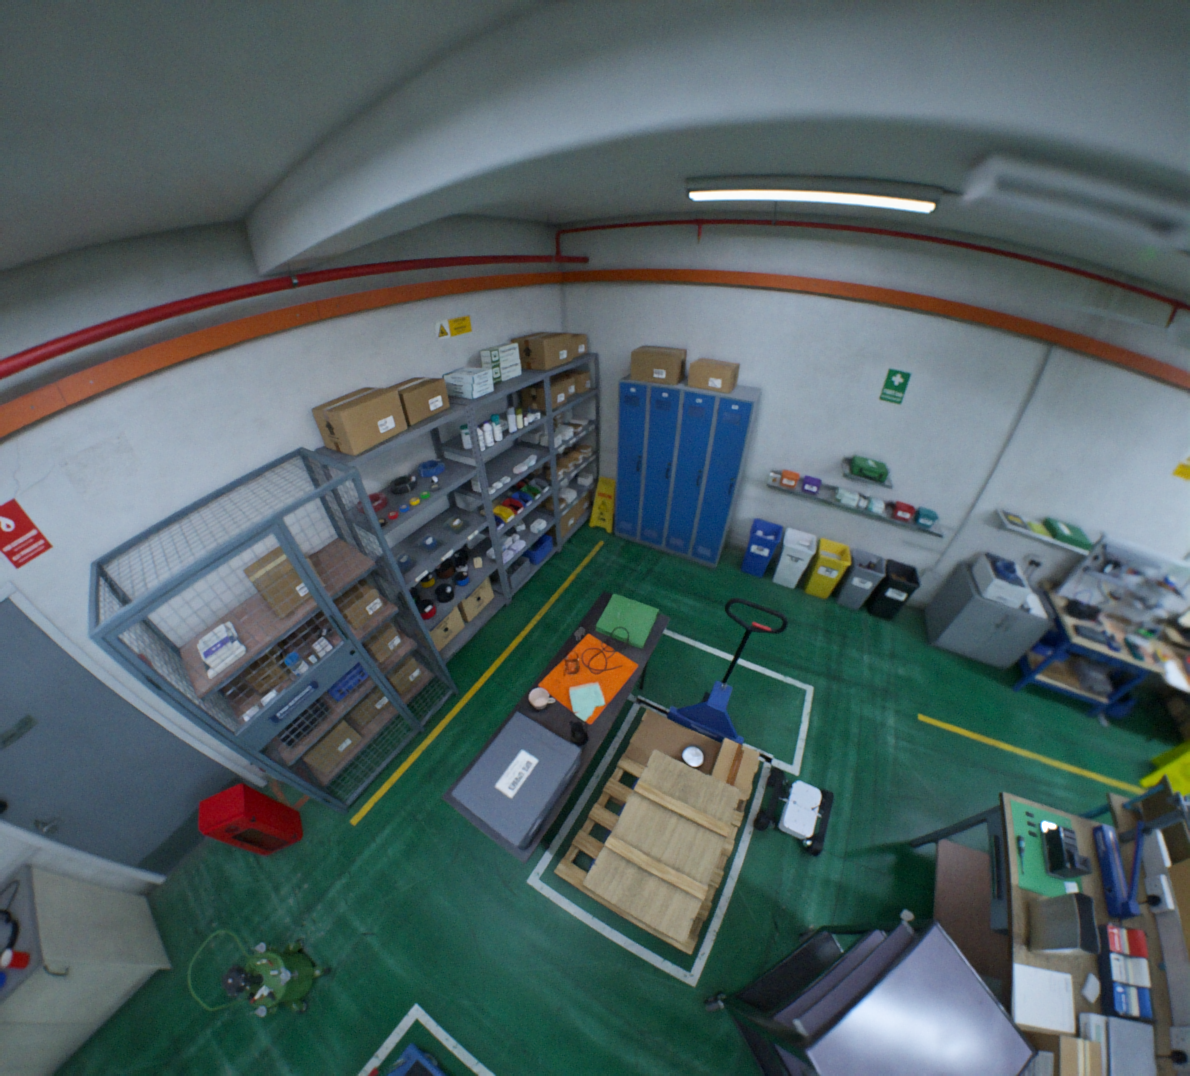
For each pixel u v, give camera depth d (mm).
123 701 1252
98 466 1045
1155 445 1204
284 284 1275
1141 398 1182
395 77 543
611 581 3658
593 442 4234
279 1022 969
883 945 733
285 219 1048
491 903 1595
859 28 237
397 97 600
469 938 1442
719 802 1582
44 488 876
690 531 3607
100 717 1151
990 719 1979
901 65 241
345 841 1821
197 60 302
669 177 1519
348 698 2127
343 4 304
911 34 211
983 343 1755
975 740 1895
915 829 1576
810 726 2283
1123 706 1523
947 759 1856
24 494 813
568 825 1947
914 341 2040
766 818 1763
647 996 1191
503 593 3467
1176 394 1006
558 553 4048
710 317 2818
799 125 372
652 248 2736
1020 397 1742
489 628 3256
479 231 2362
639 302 3071
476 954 1378
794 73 312
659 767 1766
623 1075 908
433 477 2438
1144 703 1557
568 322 3560
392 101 611
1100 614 1683
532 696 1884
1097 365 1314
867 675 2525
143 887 1281
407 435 1997
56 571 958
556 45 421
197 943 1173
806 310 2378
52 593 950
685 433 3086
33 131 235
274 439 1723
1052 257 1233
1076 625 1645
